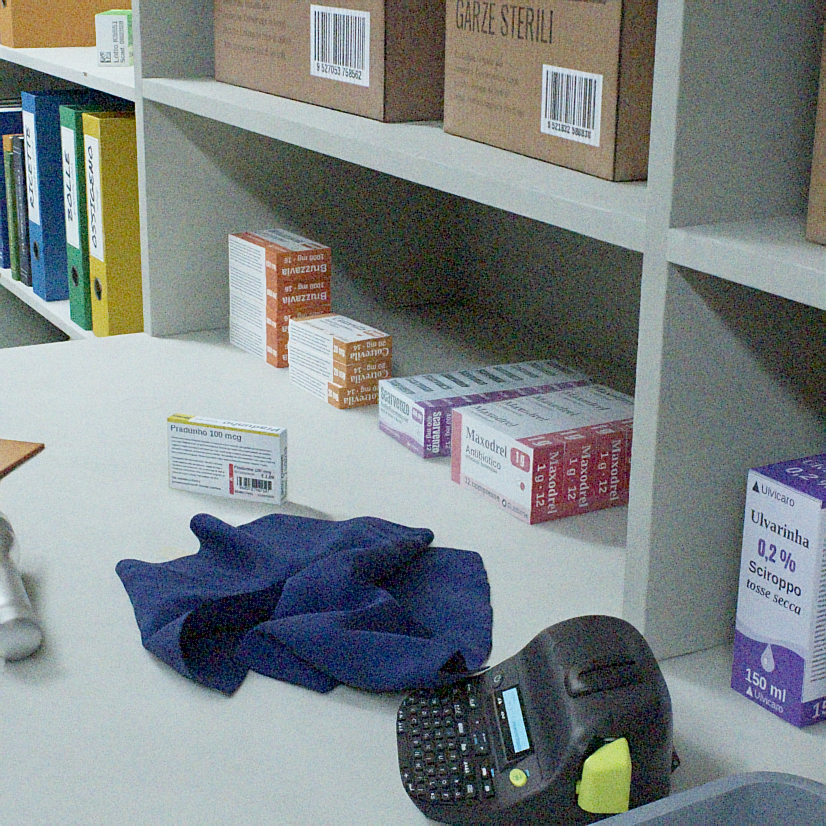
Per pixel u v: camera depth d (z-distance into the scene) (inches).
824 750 35.49
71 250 92.01
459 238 74.60
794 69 36.52
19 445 54.07
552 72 43.89
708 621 40.01
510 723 34.16
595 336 65.92
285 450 49.26
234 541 44.17
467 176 43.49
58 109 95.39
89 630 40.80
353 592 39.89
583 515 49.02
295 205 70.05
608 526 48.18
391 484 51.41
